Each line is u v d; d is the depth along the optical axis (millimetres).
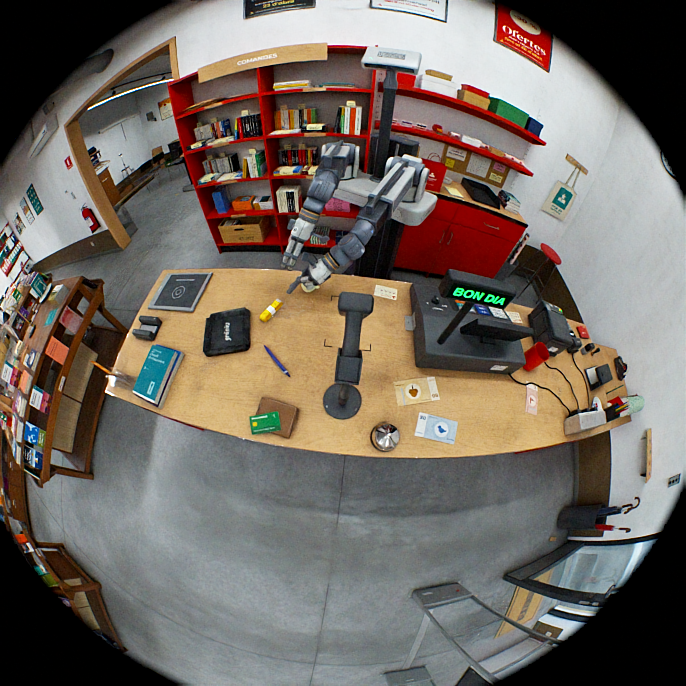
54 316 821
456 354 628
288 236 2189
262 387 670
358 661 458
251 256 2242
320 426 621
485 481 1249
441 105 986
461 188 1480
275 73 857
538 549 846
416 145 812
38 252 1996
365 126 1275
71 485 905
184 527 1037
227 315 781
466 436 602
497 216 1370
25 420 442
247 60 601
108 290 2077
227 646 449
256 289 853
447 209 1446
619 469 606
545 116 643
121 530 875
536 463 1262
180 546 949
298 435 607
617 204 651
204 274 881
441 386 682
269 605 795
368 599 853
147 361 646
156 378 619
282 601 827
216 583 839
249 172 1526
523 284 2228
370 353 733
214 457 1324
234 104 1069
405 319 798
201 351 721
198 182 1501
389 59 383
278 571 960
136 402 614
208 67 575
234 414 626
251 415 628
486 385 682
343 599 857
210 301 825
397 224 1198
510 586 711
